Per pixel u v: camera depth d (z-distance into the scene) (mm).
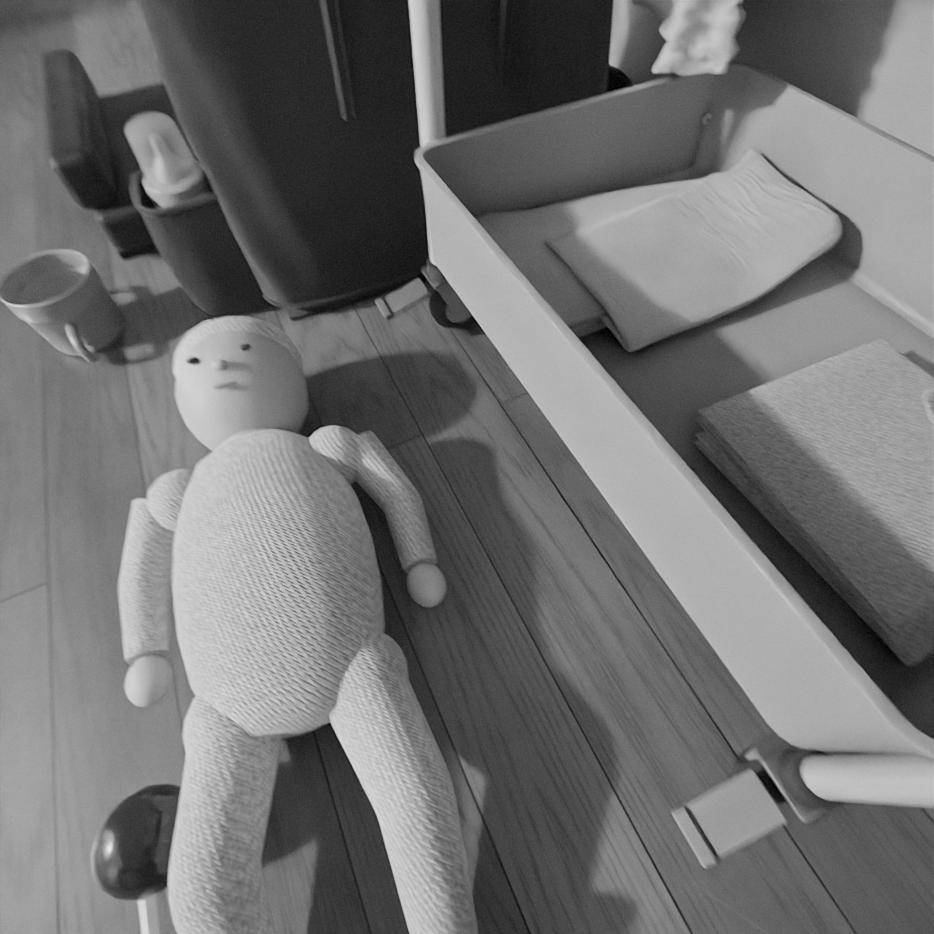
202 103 373
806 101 390
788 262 371
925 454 285
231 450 362
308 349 529
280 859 301
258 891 254
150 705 349
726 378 352
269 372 387
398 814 254
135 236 598
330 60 374
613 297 359
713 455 311
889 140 352
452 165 387
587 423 284
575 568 391
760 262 378
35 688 358
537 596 380
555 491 428
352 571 321
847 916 278
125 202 580
